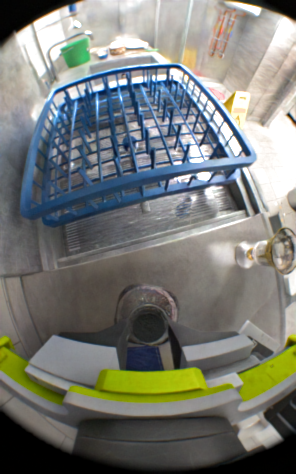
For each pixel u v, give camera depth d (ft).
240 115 3.667
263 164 4.720
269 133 5.223
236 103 3.209
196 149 1.675
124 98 1.597
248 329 0.885
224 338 0.218
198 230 1.103
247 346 0.173
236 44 2.131
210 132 1.207
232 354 0.169
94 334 0.231
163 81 1.348
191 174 0.838
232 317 0.940
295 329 1.222
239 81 3.468
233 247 1.045
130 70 1.085
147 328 0.292
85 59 1.532
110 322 0.885
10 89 0.405
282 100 3.397
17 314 0.661
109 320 0.887
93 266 0.956
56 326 0.828
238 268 1.017
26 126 0.842
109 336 0.234
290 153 5.123
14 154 0.739
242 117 3.760
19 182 0.836
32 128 0.953
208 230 1.060
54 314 0.849
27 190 0.718
